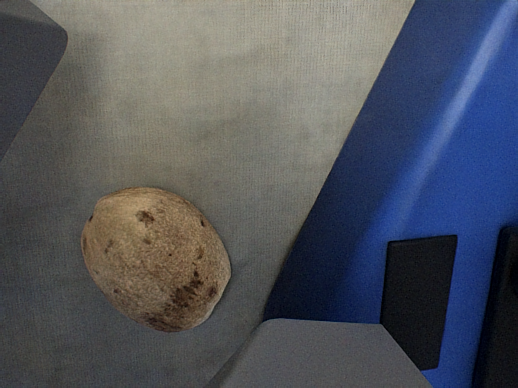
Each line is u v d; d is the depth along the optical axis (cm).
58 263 11.7
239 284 12.7
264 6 10.6
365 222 10.4
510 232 10.3
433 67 9.9
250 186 11.9
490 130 9.7
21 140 10.6
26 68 7.6
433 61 9.9
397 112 10.4
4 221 11.1
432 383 11.6
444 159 9.8
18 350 12.2
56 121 10.6
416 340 11.0
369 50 11.3
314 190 12.2
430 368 11.3
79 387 12.9
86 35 10.2
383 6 11.1
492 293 10.8
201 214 11.0
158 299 10.3
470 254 10.6
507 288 10.6
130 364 12.9
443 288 10.7
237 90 11.1
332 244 11.1
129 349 12.8
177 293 10.4
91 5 10.0
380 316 10.7
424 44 10.3
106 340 12.6
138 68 10.6
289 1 10.7
